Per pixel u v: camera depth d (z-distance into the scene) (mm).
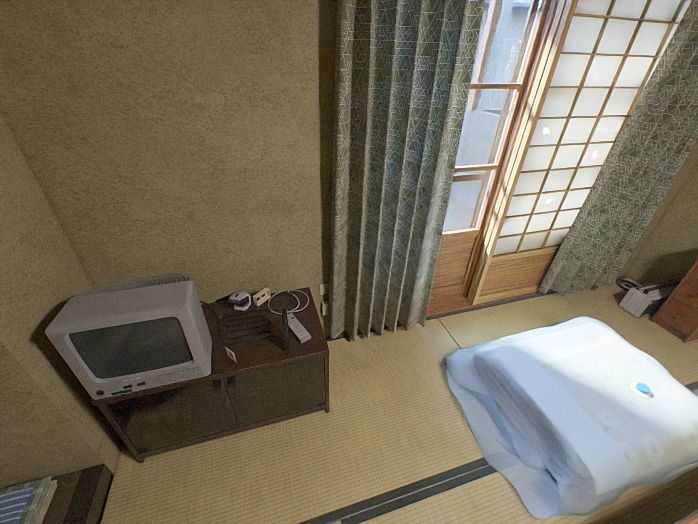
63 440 1112
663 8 1455
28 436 1056
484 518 1194
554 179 1835
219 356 1228
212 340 1296
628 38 1485
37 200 1073
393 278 1758
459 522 1182
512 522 1186
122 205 1207
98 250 1271
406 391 1642
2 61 908
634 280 2533
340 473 1312
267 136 1225
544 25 1423
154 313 937
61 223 1179
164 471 1301
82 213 1181
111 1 907
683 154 1852
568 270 2175
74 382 1129
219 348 1262
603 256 2192
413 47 1103
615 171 1809
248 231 1416
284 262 1561
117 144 1097
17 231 965
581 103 1606
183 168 1199
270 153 1262
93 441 1189
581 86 1533
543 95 1490
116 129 1073
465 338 1964
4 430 1014
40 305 1017
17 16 869
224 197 1303
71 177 1110
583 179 1905
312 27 1079
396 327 2029
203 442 1402
